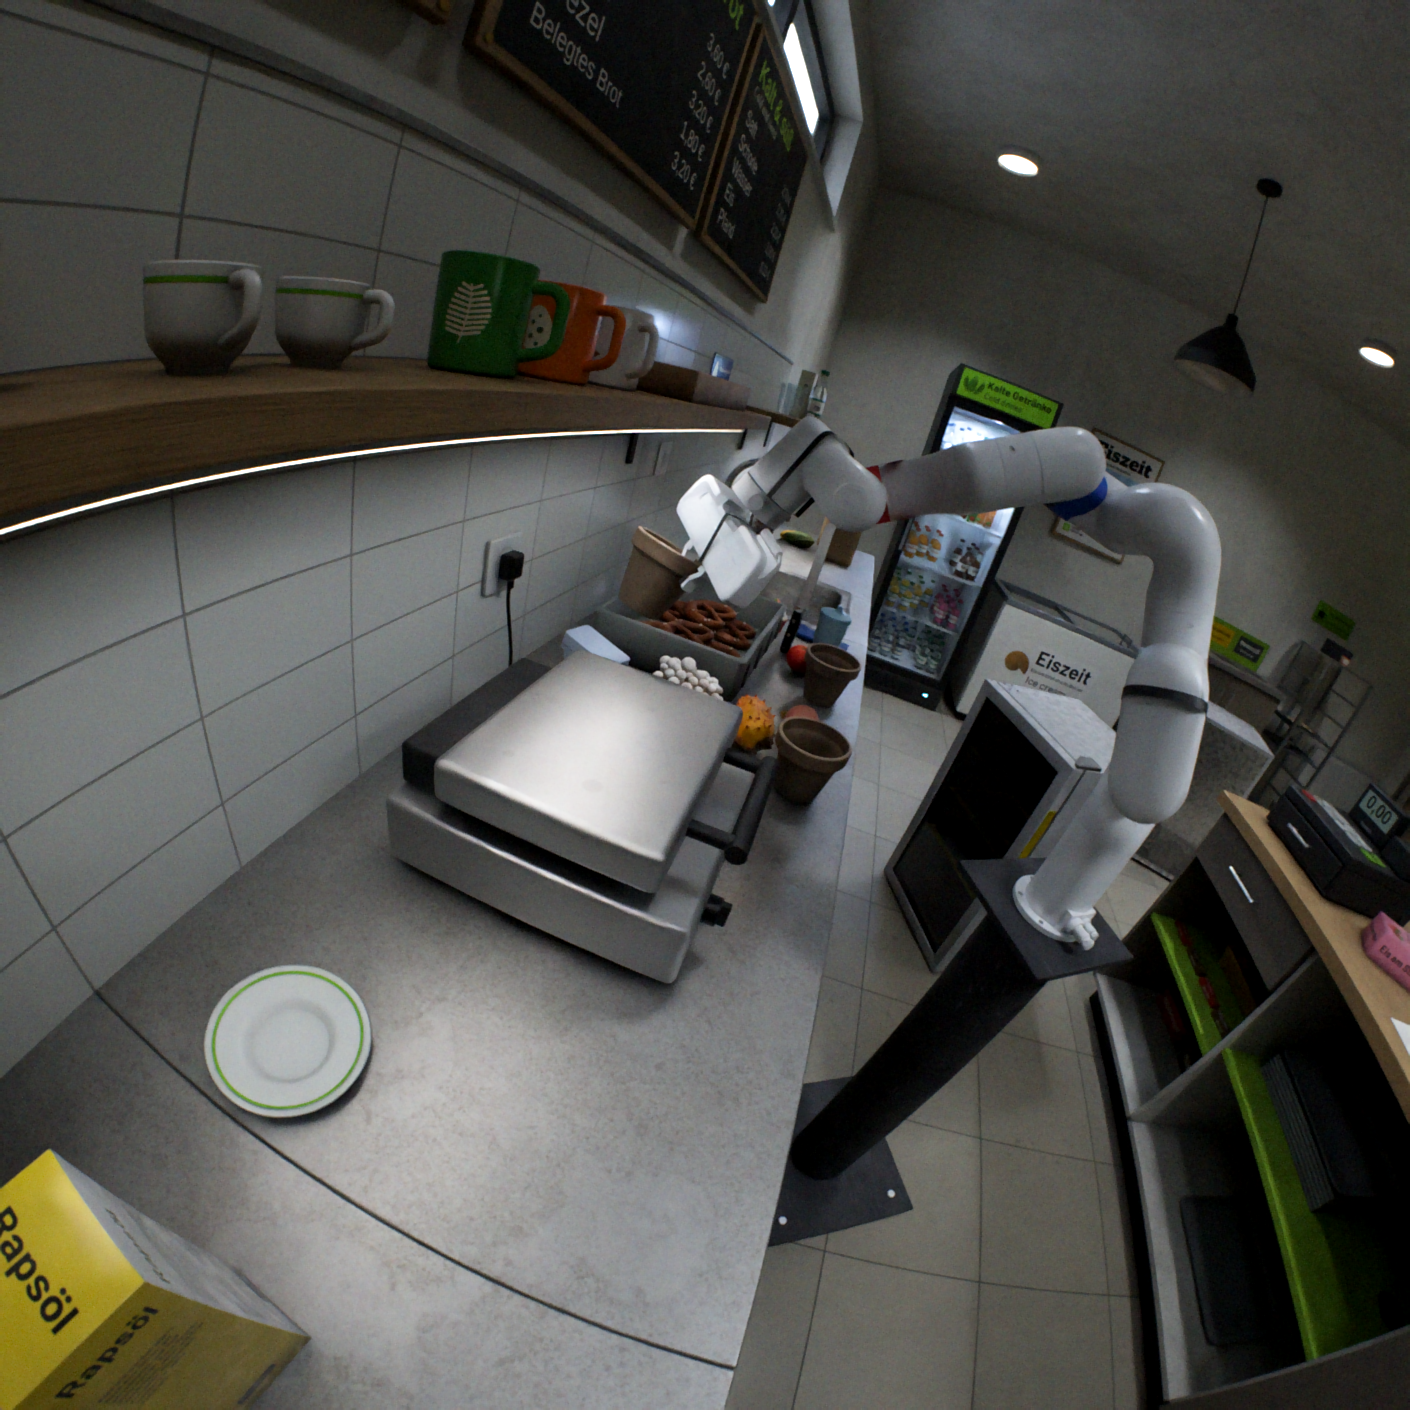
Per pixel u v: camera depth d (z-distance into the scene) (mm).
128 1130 285
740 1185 413
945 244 2934
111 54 133
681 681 984
